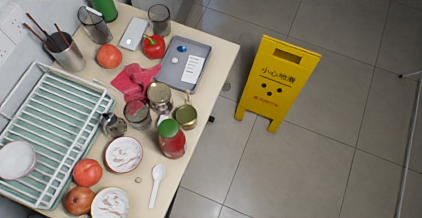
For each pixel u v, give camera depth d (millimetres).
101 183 911
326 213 1581
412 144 1733
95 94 987
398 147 1725
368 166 1680
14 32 838
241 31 1998
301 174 1654
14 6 813
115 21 1133
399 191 1632
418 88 1870
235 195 1604
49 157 906
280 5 2087
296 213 1578
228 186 1621
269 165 1669
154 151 951
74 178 857
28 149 889
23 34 870
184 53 1084
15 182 902
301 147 1711
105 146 954
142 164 935
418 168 1682
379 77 1893
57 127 969
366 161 1690
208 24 2013
